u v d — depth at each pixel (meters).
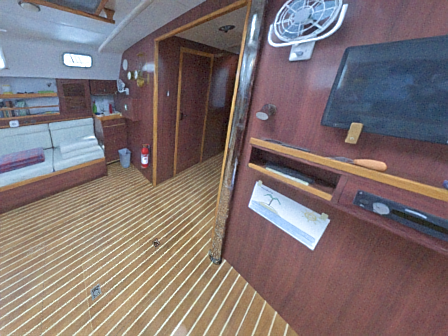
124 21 1.234
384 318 0.556
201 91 2.131
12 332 0.801
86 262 1.119
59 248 1.213
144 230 1.368
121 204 1.662
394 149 0.491
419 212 0.383
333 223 0.632
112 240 1.278
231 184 0.932
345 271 0.623
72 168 1.825
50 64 1.829
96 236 1.311
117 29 1.384
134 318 0.853
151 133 1.821
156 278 1.030
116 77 2.451
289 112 0.701
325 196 0.529
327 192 0.565
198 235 1.326
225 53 2.292
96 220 1.465
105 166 2.107
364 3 0.499
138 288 0.979
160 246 1.234
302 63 0.642
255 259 0.942
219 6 0.906
